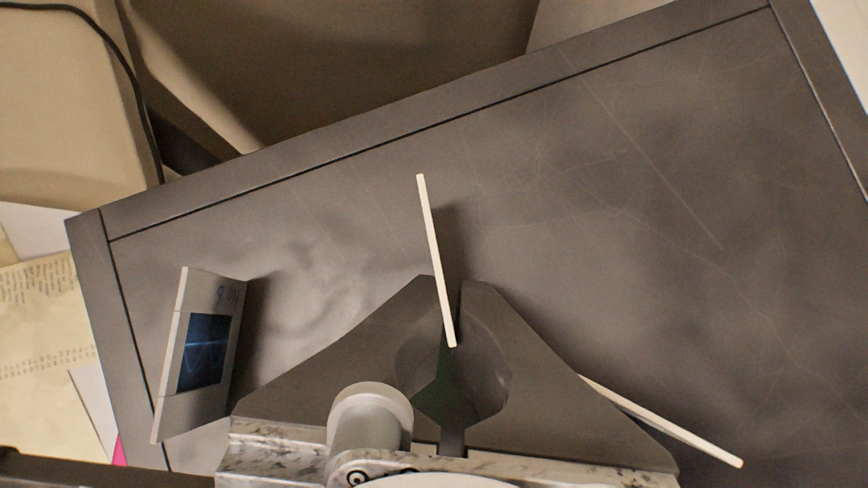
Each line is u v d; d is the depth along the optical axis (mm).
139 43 509
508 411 123
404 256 212
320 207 217
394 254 213
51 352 353
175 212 219
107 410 347
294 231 216
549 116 217
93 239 220
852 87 212
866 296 202
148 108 506
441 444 202
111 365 212
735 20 218
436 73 773
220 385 200
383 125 220
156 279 216
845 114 211
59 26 388
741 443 197
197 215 219
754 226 207
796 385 199
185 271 164
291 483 102
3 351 355
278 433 110
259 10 522
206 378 189
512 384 132
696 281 206
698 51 217
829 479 194
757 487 195
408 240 213
